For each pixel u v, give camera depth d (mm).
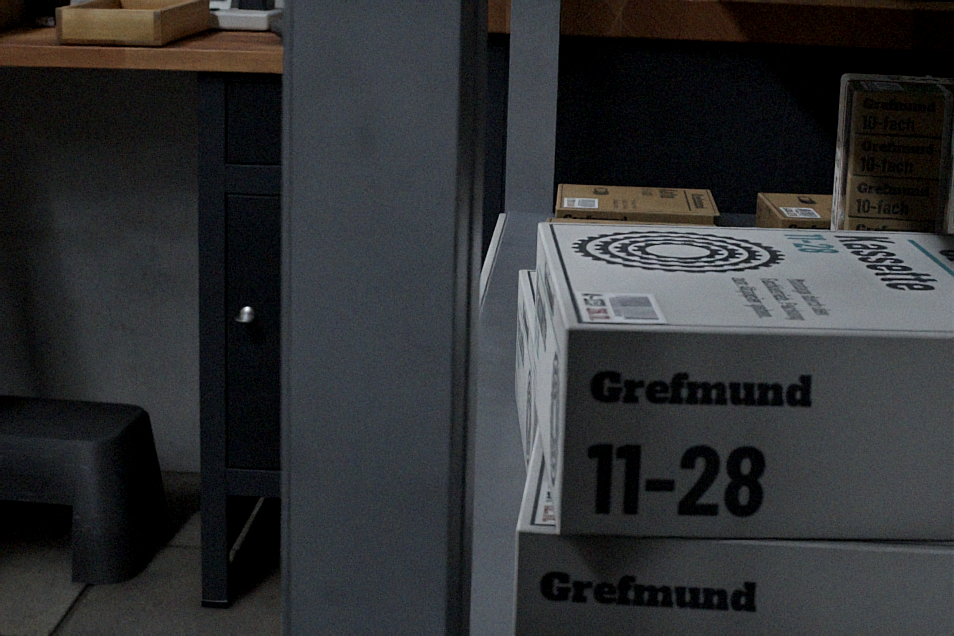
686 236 606
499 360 900
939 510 493
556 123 1289
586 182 1381
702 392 484
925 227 1039
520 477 725
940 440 488
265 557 2985
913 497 492
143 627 2690
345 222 358
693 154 1370
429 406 366
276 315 2657
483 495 702
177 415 3376
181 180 3274
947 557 489
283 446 370
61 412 2975
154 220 3294
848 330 483
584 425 486
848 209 1042
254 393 2687
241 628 2699
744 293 524
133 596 2804
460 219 366
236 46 2605
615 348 481
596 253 574
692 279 540
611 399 484
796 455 489
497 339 941
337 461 370
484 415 807
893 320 496
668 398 484
